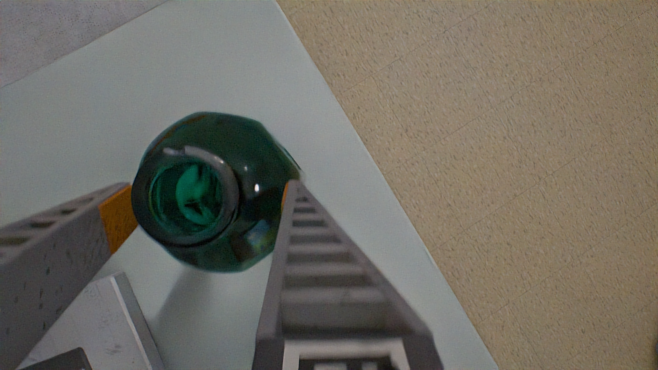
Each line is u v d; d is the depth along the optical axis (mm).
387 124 1172
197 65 247
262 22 249
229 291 251
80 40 241
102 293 229
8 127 240
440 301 260
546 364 1222
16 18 238
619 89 1217
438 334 260
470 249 1197
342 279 73
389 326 65
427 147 1182
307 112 252
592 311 1228
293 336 55
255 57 249
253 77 249
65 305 92
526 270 1210
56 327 228
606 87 1214
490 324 1207
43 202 242
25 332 79
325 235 90
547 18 1197
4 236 86
